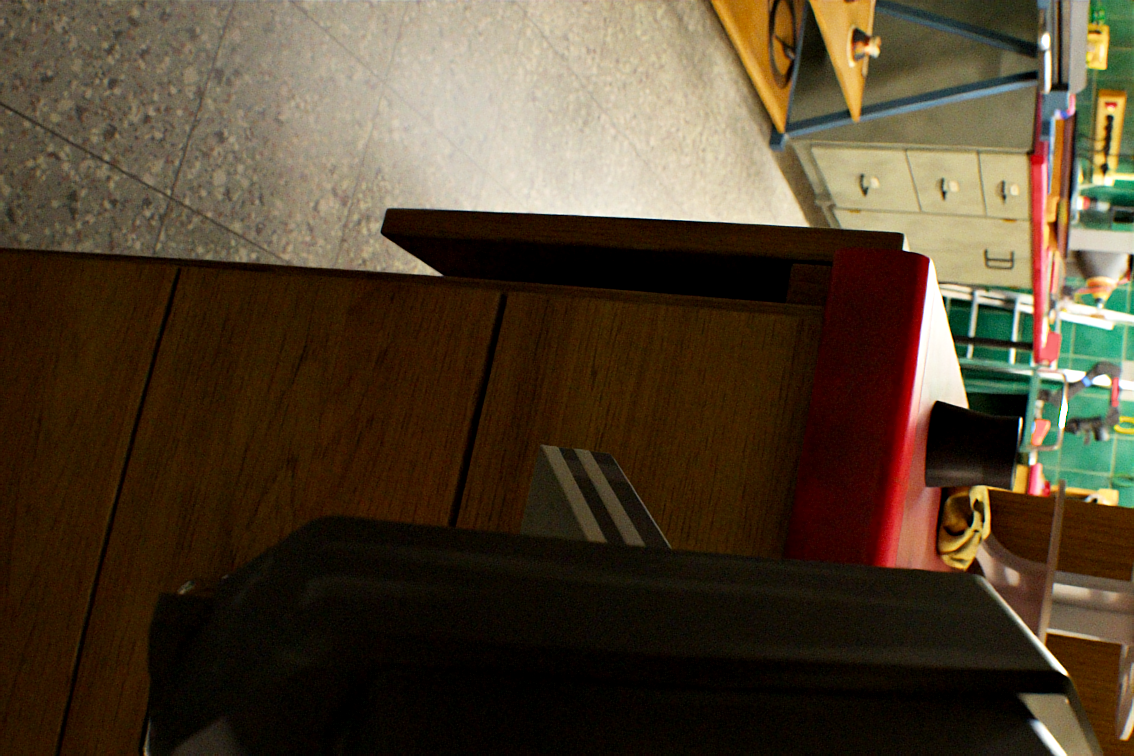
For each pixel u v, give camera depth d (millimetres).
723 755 100
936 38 3156
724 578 126
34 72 944
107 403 631
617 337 499
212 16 1141
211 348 605
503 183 1761
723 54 2683
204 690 103
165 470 596
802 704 110
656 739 100
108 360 641
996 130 3006
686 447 471
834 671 114
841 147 3207
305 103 1301
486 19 1655
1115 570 877
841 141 3200
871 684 114
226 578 121
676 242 529
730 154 2810
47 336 672
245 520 562
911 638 122
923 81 3139
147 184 1090
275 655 101
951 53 3124
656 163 2351
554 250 570
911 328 412
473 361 529
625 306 502
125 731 561
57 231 993
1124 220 4495
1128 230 4584
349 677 101
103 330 650
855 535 398
